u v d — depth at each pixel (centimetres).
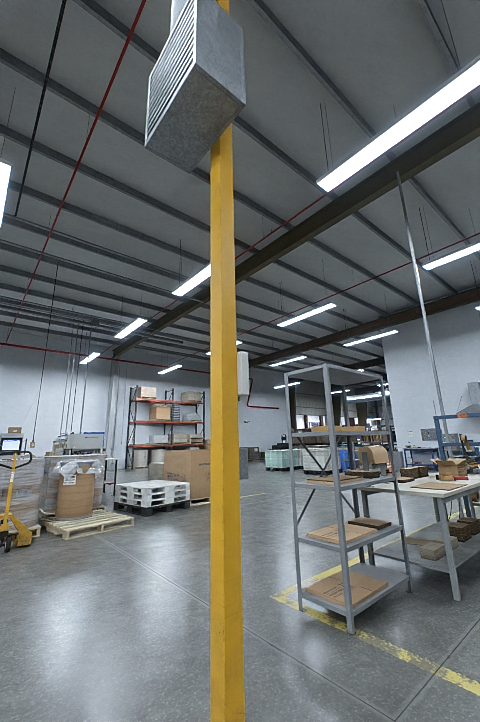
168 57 153.5
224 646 102.0
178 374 2278.9
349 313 1584.2
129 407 1994.0
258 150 689.4
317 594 238.6
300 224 894.3
